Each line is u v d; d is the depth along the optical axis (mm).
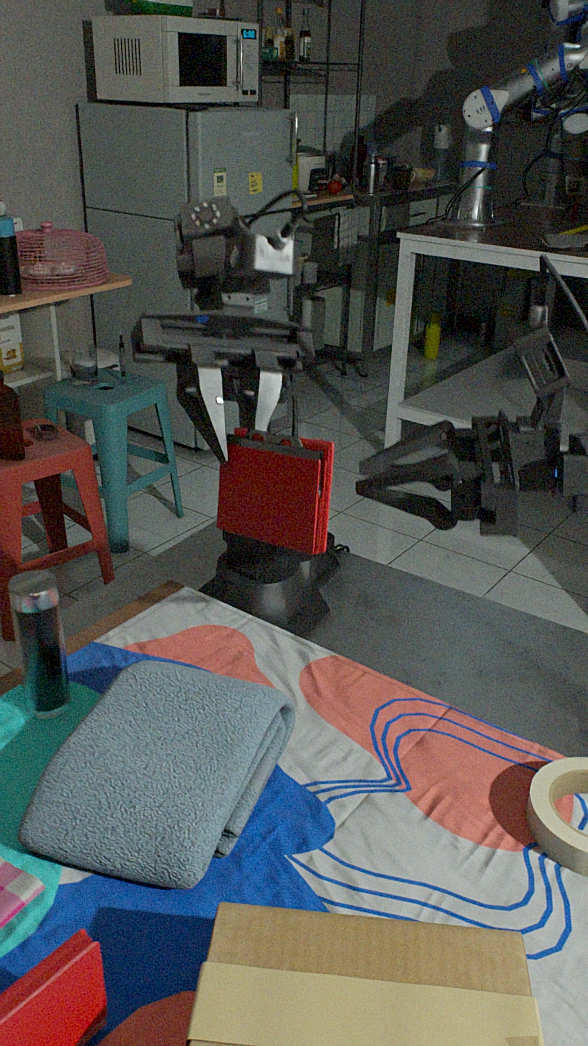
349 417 3700
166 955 621
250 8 3583
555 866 700
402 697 885
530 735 1097
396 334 3080
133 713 774
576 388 3377
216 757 730
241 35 2919
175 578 1413
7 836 713
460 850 712
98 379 2664
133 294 3174
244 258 637
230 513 713
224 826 696
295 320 4325
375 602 1364
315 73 4027
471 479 618
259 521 692
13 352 2957
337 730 838
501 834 728
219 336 731
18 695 873
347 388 4038
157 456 2808
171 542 2688
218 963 538
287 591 1268
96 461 3223
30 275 2567
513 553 2680
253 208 3054
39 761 791
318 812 745
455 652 1251
